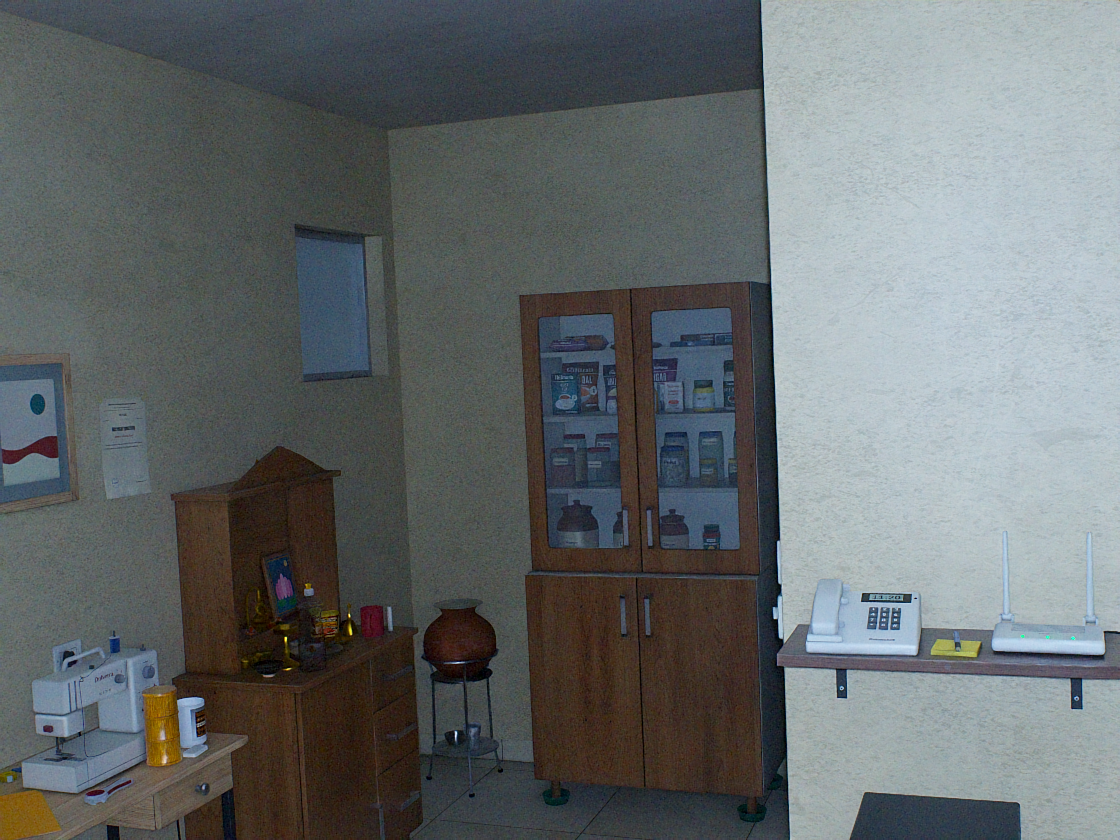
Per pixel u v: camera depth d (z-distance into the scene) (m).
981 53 2.245
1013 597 2.294
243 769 3.937
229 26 3.648
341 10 3.537
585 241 5.213
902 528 2.352
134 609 3.833
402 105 4.946
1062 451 2.248
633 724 4.761
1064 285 2.226
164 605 3.969
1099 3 2.174
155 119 3.977
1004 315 2.264
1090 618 2.192
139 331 3.884
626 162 5.130
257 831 3.936
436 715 5.605
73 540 3.589
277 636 4.343
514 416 5.375
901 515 2.351
